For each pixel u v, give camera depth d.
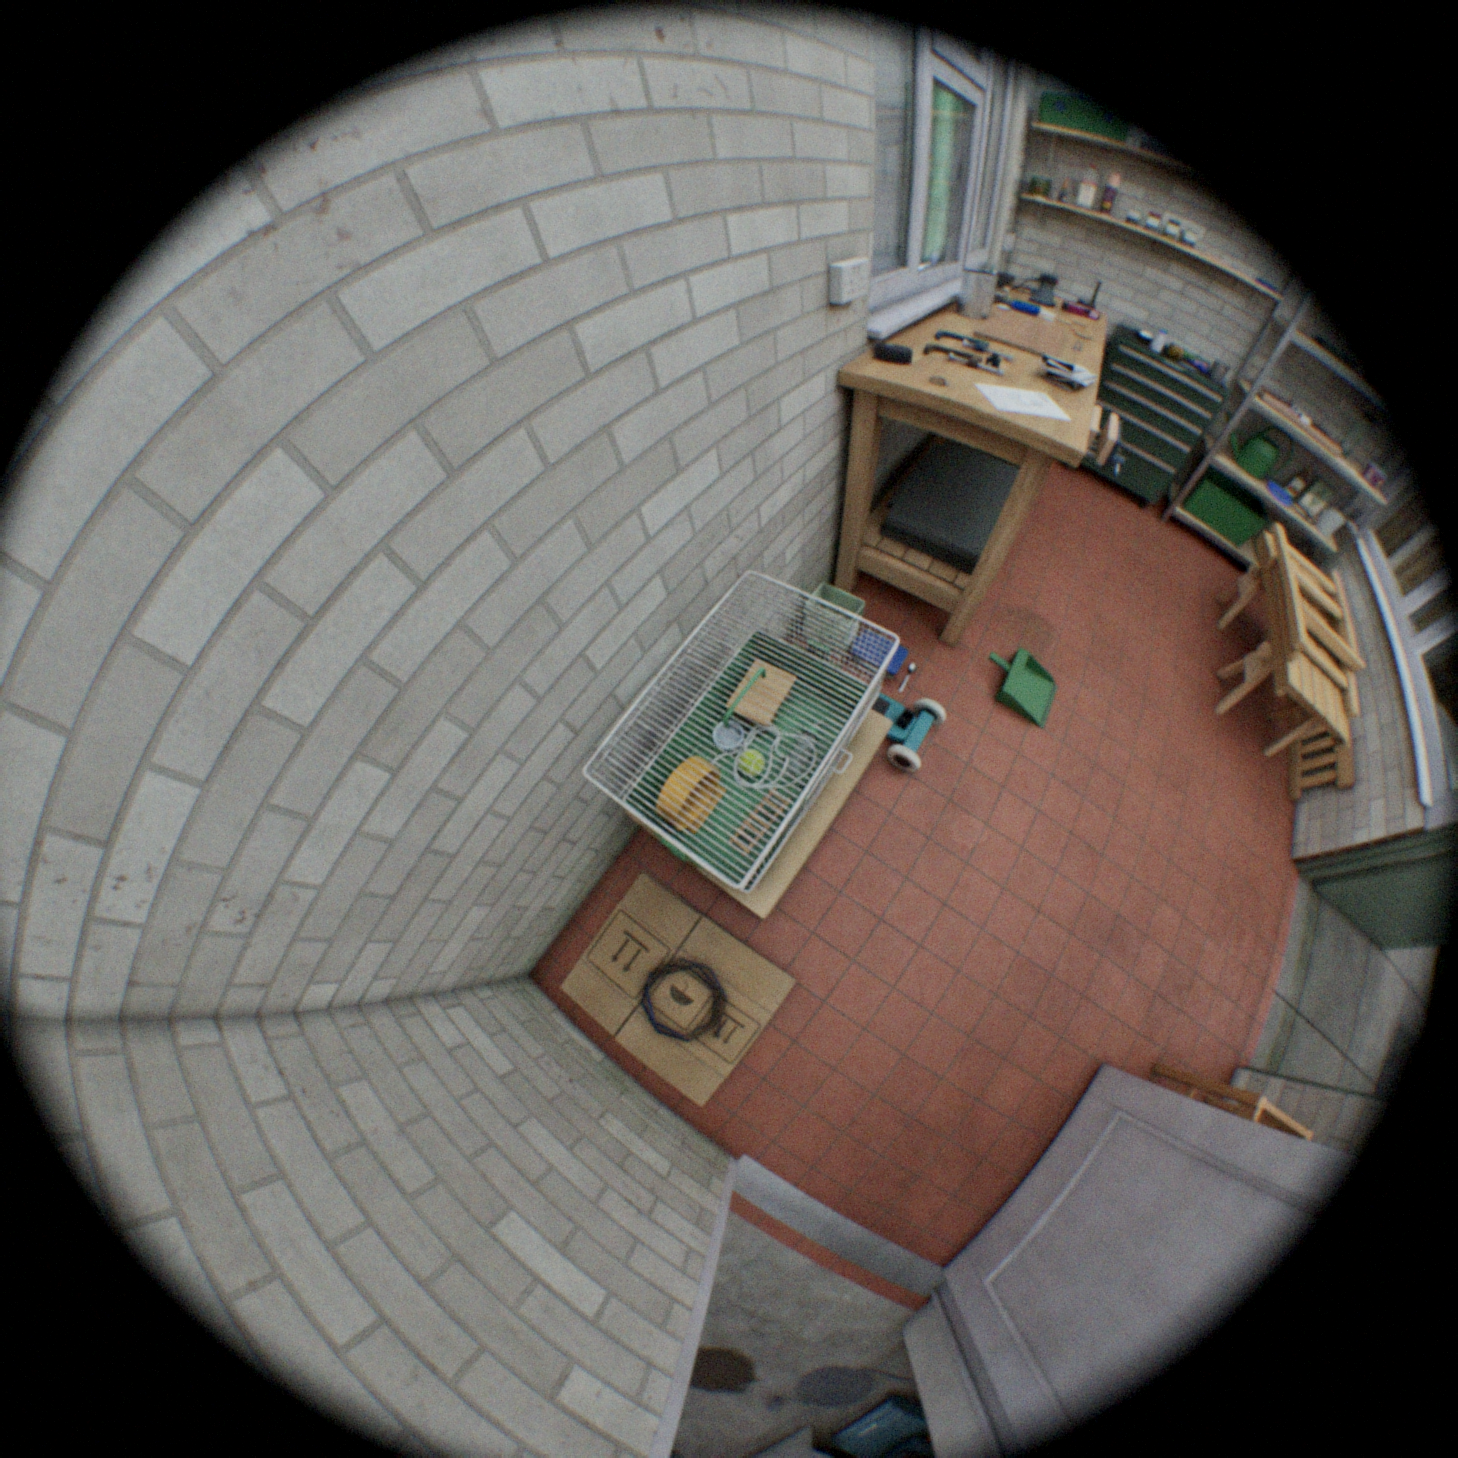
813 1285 0.729
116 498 0.111
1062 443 0.587
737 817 1.014
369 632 0.380
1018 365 0.729
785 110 0.219
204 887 0.298
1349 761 0.623
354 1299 0.170
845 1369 0.552
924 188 0.538
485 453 0.372
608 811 1.119
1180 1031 0.778
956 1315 0.514
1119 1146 0.568
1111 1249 0.364
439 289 0.217
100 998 0.173
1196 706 1.134
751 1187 0.896
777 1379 0.566
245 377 0.148
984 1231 0.689
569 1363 0.228
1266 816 0.912
